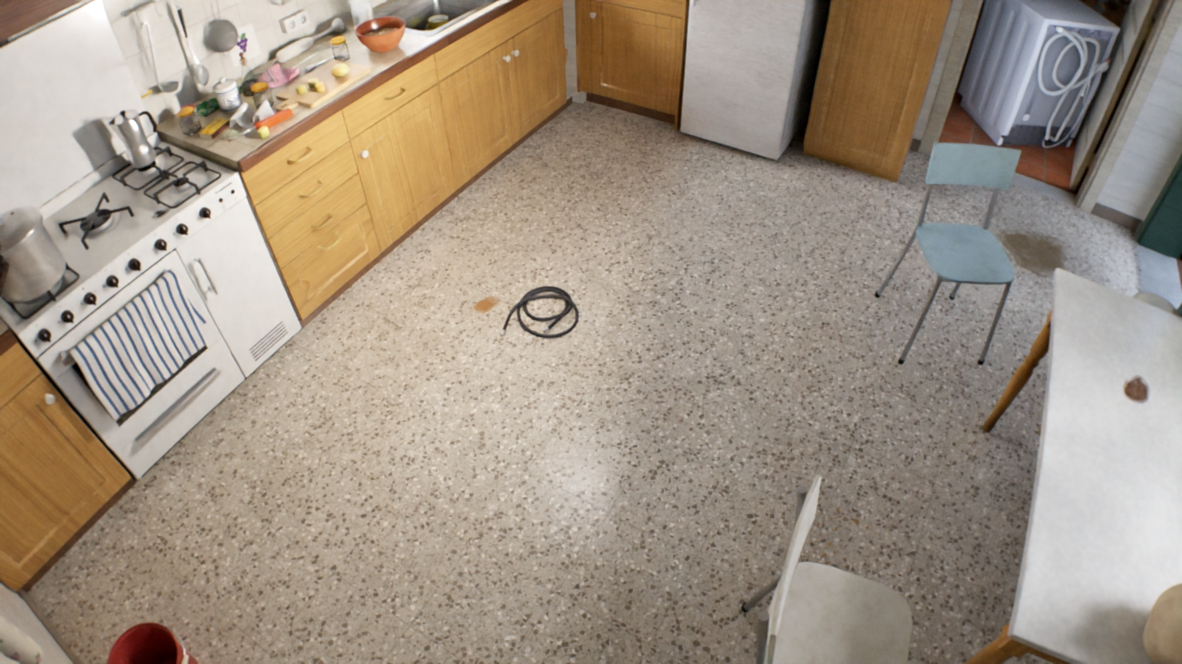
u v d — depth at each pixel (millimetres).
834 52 3248
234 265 2341
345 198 2718
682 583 2062
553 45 3651
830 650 1472
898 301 2930
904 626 1499
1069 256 3154
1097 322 1781
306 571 2085
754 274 3063
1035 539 1324
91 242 1956
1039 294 2955
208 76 2454
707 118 3711
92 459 2024
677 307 2920
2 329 1624
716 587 2049
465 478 2340
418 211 3175
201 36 2419
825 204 3440
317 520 2218
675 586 2055
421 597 2034
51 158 2022
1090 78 3484
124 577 2031
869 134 3434
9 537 1791
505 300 2963
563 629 1964
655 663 1886
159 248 2010
